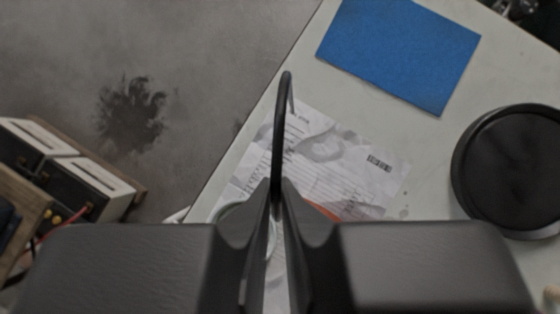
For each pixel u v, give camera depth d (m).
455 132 0.432
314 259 0.056
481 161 0.416
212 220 0.425
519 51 0.427
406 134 0.435
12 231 0.763
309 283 0.061
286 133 0.441
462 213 0.434
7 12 1.385
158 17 1.357
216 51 1.349
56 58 1.379
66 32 1.375
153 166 1.368
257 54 1.342
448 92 0.428
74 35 1.374
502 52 0.428
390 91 0.431
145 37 1.361
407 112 0.435
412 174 0.436
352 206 0.439
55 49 1.378
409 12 0.428
